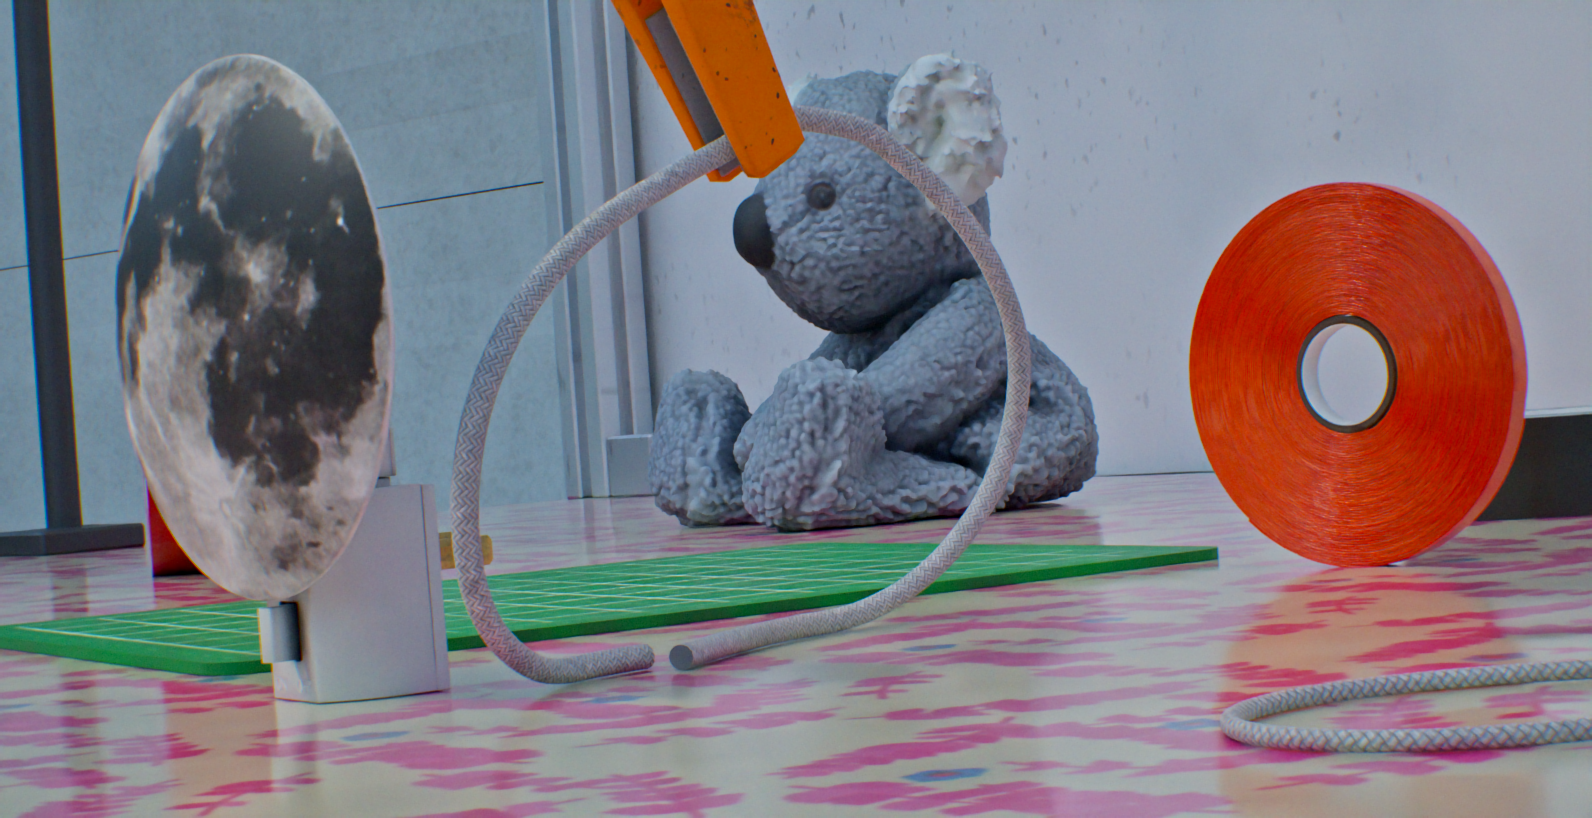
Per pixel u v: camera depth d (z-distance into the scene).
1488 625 0.563
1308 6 1.384
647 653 0.599
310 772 0.463
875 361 1.178
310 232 0.545
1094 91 1.493
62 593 1.059
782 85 0.612
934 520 1.153
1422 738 0.392
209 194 0.566
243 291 0.555
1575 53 1.290
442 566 0.596
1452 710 0.437
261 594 0.577
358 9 2.130
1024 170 1.524
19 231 2.490
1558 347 1.301
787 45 1.659
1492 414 0.713
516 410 2.027
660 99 1.722
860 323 1.201
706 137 0.611
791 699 0.524
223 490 0.571
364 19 2.125
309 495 0.553
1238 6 1.412
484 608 0.549
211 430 0.568
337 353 0.542
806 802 0.392
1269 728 0.409
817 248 1.181
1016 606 0.697
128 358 0.600
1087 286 1.502
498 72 2.027
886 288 1.189
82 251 2.420
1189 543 0.890
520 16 2.003
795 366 1.135
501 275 2.038
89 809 0.433
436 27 2.068
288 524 0.560
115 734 0.541
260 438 0.557
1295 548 0.756
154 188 0.587
